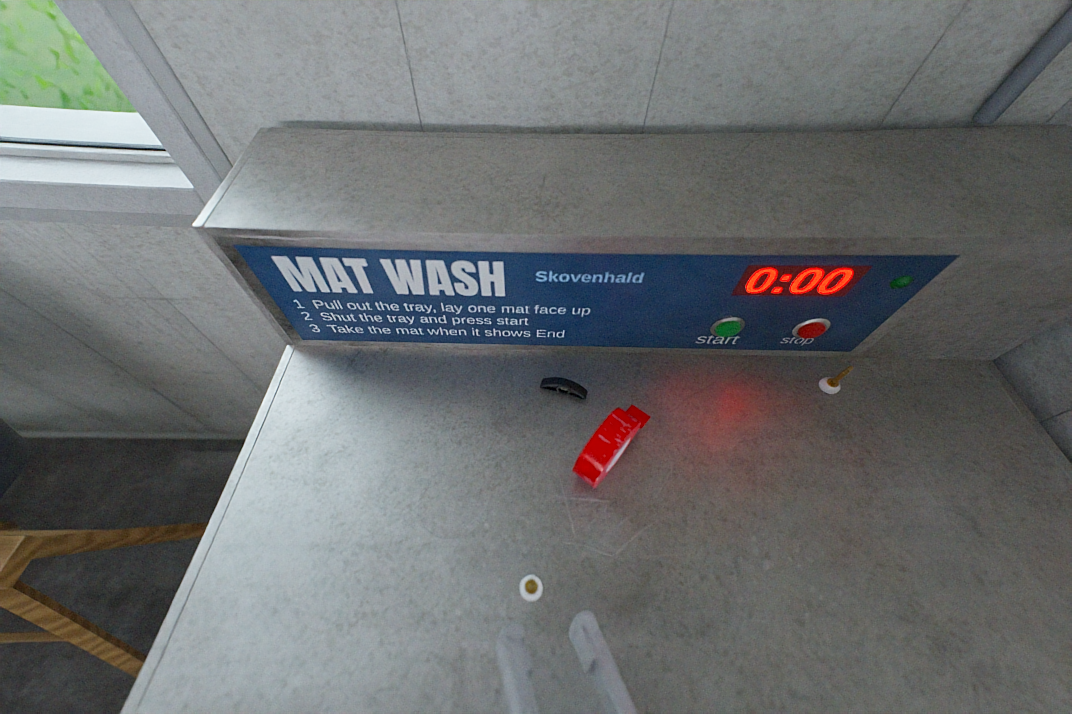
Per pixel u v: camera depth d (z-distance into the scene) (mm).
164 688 428
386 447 561
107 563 1335
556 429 574
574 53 534
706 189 509
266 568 483
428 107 591
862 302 540
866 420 580
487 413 588
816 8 497
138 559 1339
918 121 594
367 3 503
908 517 511
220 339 1057
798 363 631
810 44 524
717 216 481
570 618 453
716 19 505
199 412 1395
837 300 538
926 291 523
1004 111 585
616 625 450
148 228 783
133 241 810
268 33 531
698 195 503
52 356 1143
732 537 498
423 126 612
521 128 609
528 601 462
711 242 469
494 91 571
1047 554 492
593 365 631
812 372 623
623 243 473
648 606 459
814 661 435
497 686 423
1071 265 488
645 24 509
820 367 627
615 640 443
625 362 634
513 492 527
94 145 739
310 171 533
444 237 474
